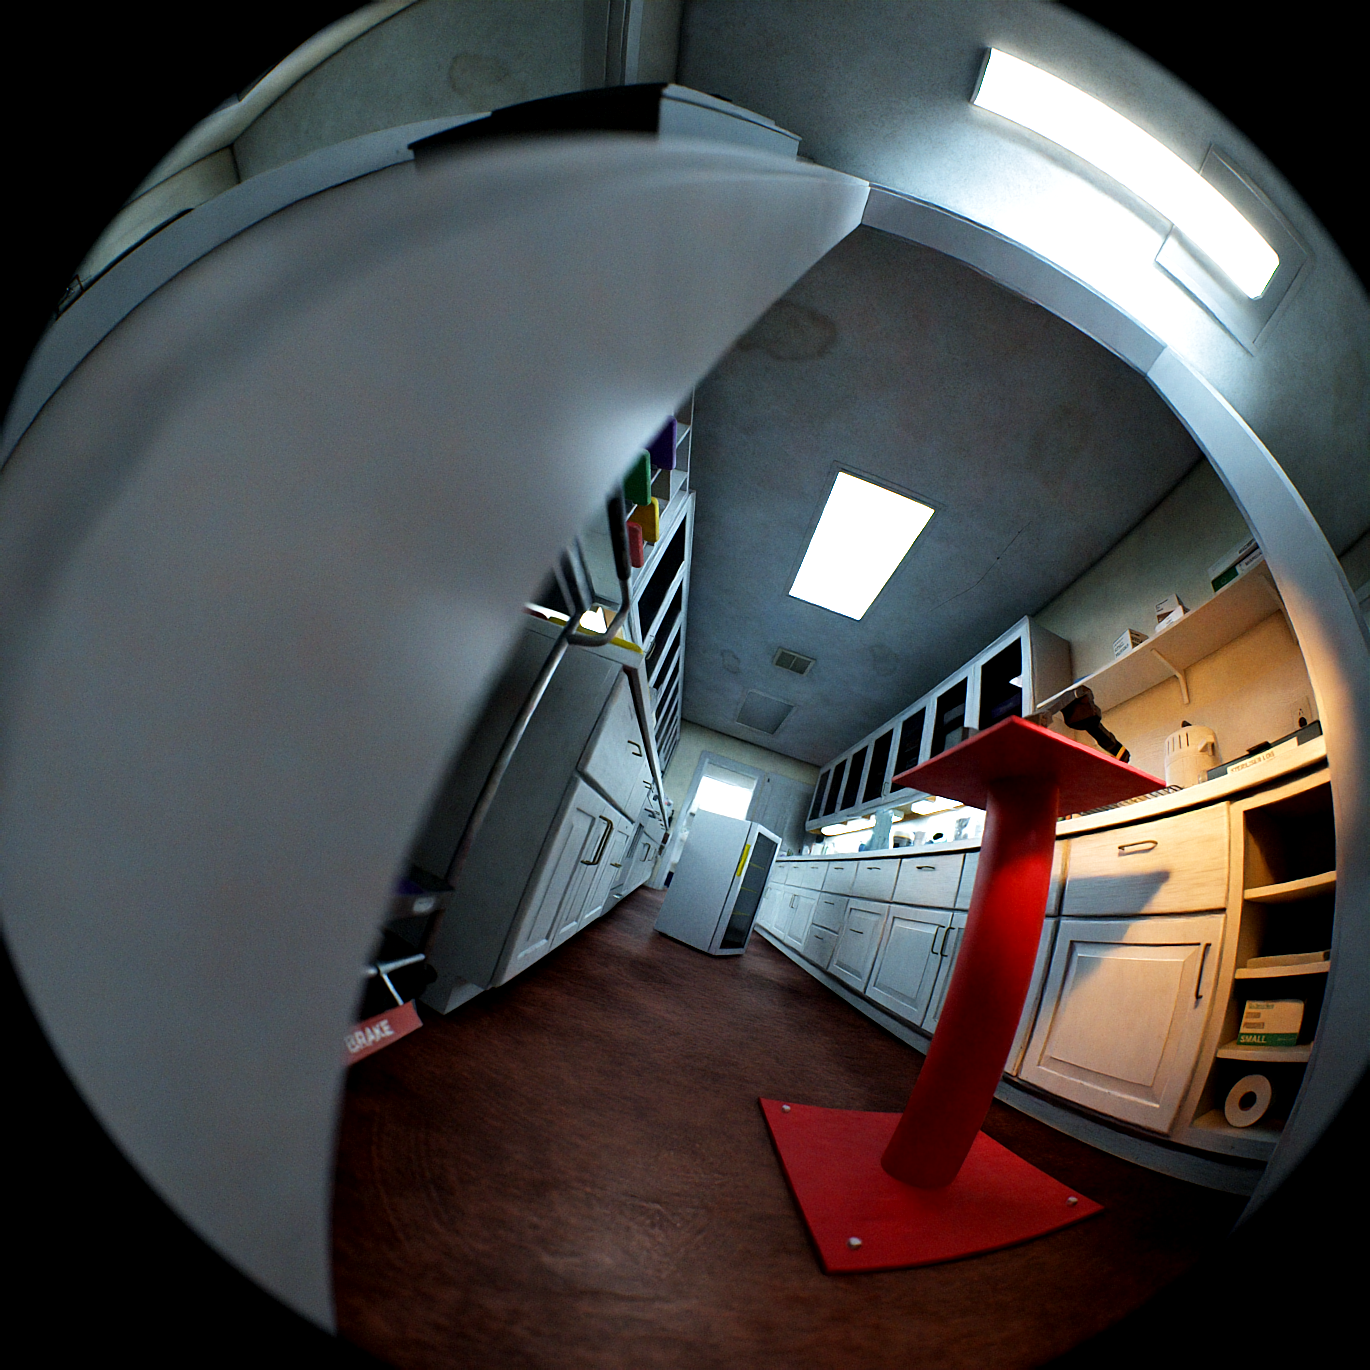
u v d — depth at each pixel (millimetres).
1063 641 1904
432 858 700
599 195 71
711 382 1793
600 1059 679
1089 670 1685
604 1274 149
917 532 2177
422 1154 228
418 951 521
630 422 167
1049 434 1361
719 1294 143
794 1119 592
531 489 121
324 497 54
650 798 2175
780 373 1648
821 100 532
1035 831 619
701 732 6359
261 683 52
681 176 93
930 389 1456
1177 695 1090
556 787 788
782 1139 508
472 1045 529
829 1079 846
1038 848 604
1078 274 739
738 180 127
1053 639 1899
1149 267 535
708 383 1802
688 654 4479
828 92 495
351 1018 90
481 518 104
